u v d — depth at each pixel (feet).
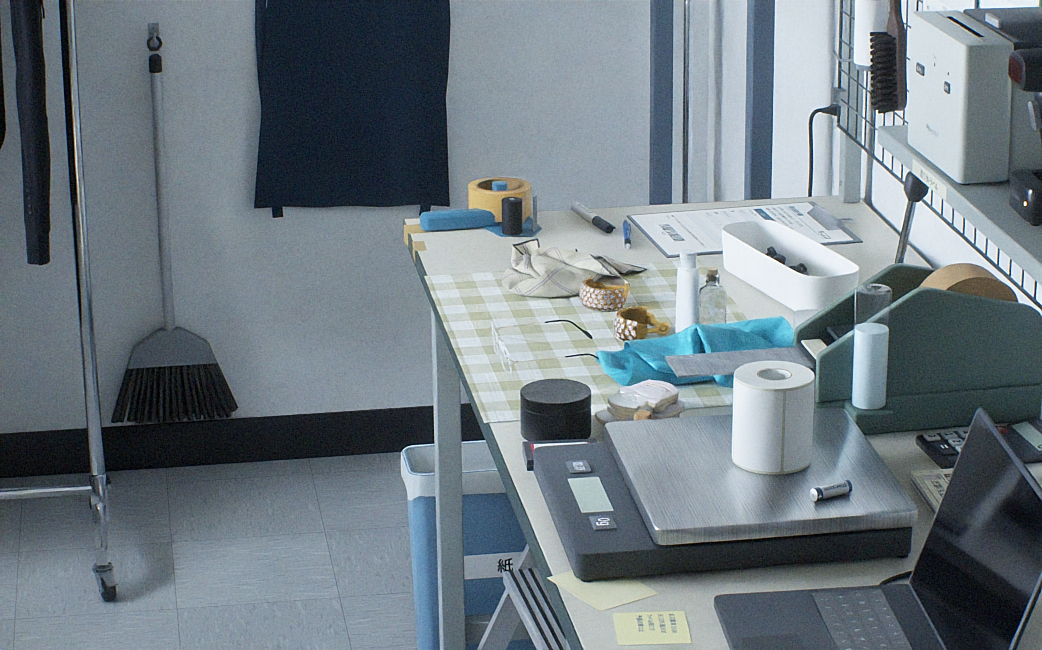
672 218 13.120
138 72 16.400
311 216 16.952
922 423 10.227
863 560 9.037
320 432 17.472
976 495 8.328
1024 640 8.385
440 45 16.623
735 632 8.392
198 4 16.314
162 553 15.984
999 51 8.852
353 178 16.863
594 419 10.407
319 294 17.152
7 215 16.575
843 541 8.973
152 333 16.934
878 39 11.733
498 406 10.543
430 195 16.995
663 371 10.687
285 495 16.894
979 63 8.853
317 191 16.822
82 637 14.807
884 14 12.125
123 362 17.074
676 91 17.092
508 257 12.535
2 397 17.007
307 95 16.568
